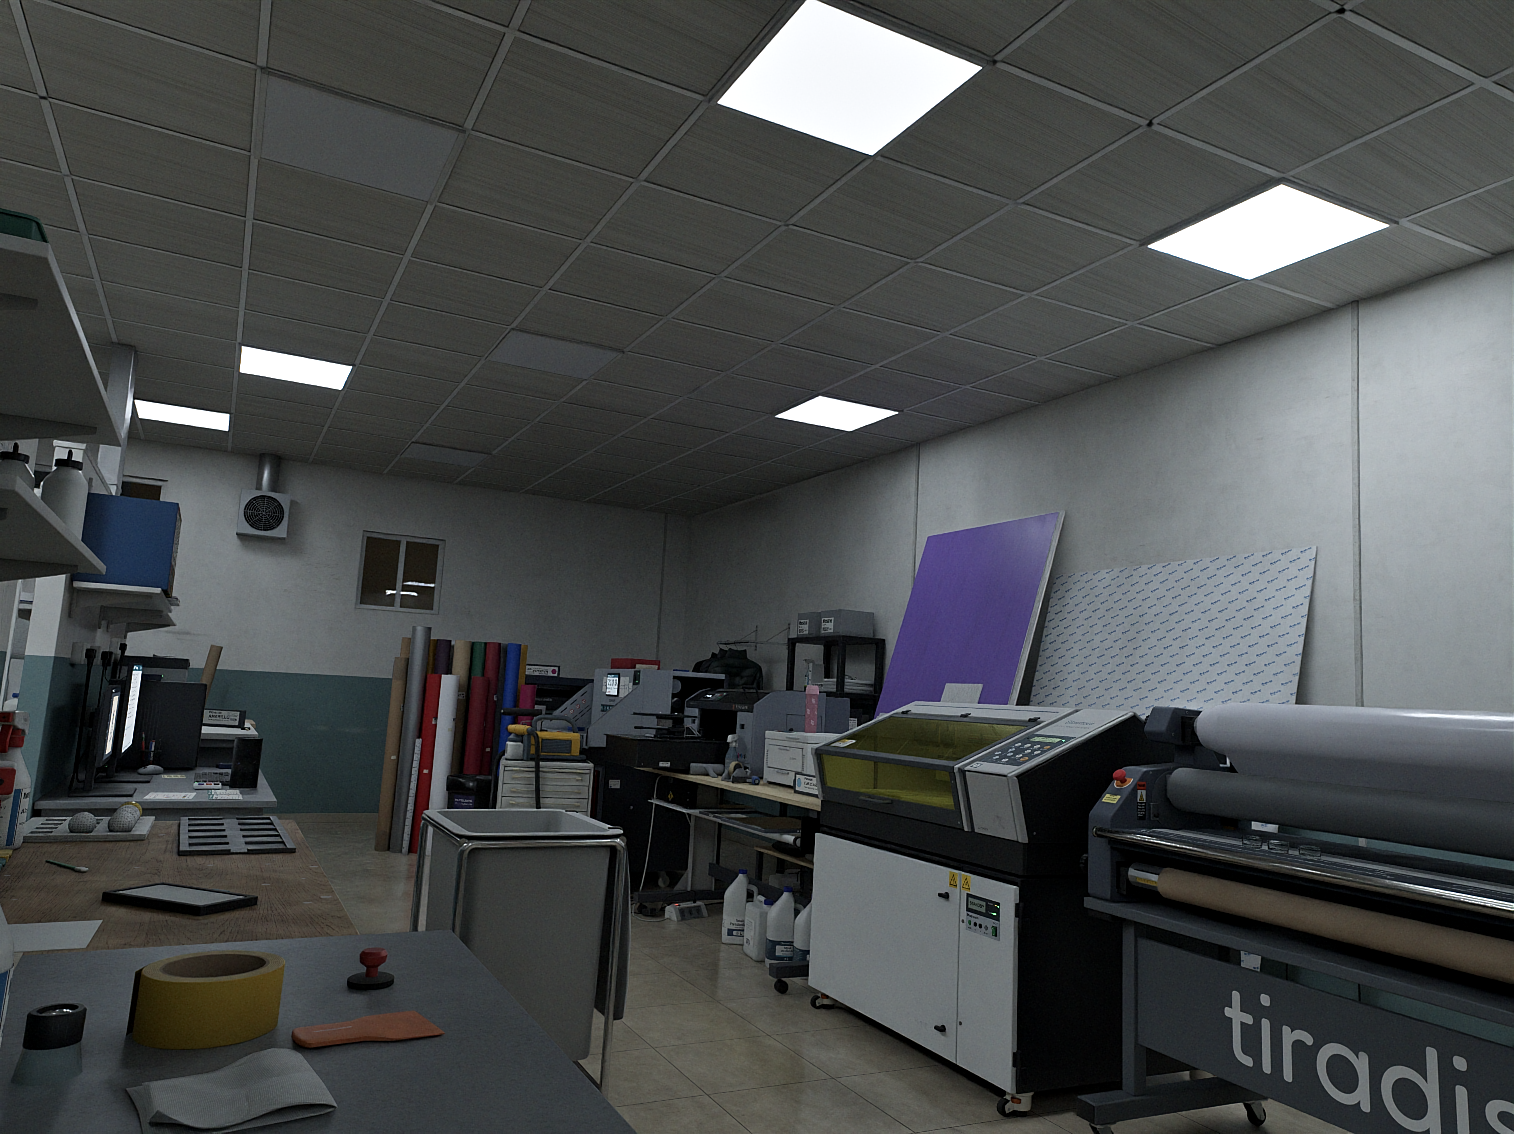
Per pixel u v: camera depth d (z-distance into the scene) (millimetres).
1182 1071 3507
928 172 3617
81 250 4729
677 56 3029
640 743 5741
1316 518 4535
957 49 2916
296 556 8956
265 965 907
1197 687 4805
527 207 4021
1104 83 3051
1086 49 2903
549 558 9952
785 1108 3176
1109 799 3234
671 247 4298
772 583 8923
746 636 9029
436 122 3451
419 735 7645
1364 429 4392
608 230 4176
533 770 5943
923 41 2876
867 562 7634
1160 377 5381
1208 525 5020
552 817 3293
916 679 6431
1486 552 3929
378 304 5152
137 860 1770
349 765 9005
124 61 3248
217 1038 852
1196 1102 3148
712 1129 2994
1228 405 4996
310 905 1480
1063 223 3910
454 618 9505
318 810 8868
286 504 8772
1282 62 2927
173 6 2965
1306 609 4457
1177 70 2978
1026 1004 3242
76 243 4655
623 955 2846
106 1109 727
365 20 2962
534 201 3968
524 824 3254
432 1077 806
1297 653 4425
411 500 9423
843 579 7905
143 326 5712
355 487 9218
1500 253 4001
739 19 2853
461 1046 876
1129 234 3972
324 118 3459
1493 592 3894
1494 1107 2267
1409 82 2995
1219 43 2856
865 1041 3845
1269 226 3833
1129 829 3153
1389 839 2657
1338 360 4529
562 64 3101
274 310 5332
